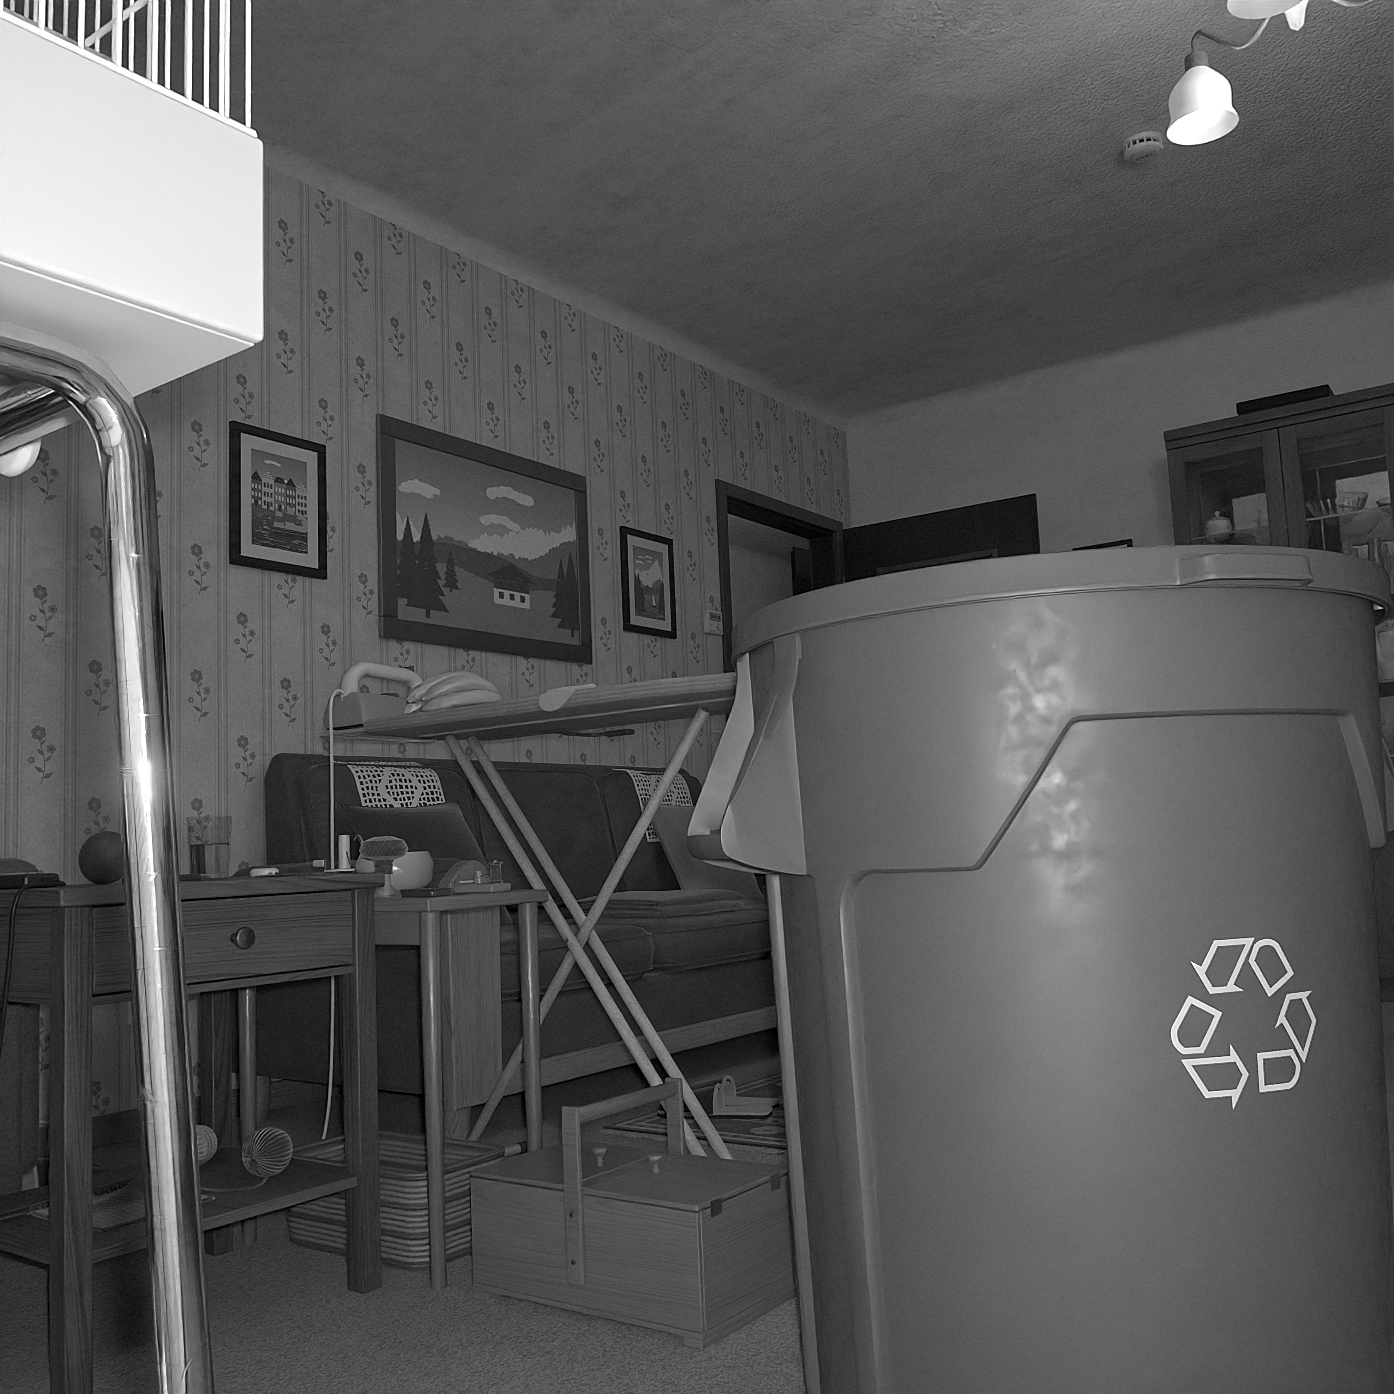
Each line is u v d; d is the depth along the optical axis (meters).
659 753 4.757
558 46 3.193
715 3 3.054
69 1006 1.560
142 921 0.430
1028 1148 1.126
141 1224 1.665
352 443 3.731
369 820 3.252
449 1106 2.683
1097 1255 1.103
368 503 3.758
